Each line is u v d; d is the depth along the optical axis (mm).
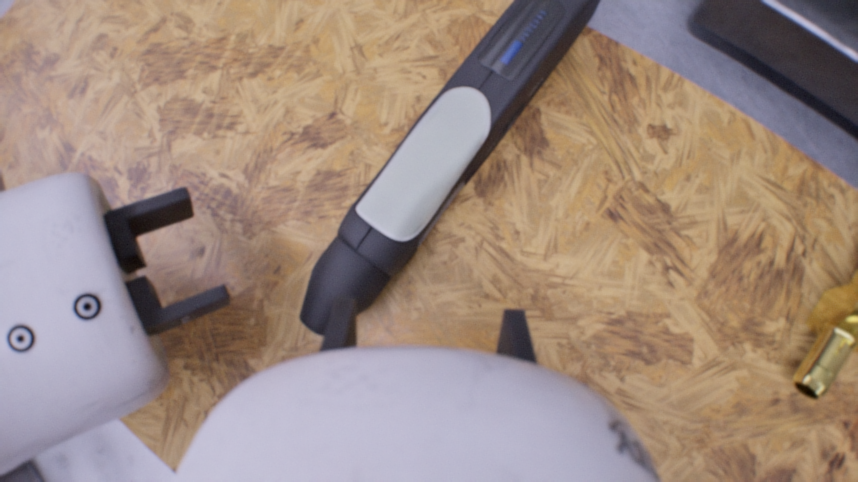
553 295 179
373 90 206
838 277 170
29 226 98
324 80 209
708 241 179
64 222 102
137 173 206
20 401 89
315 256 190
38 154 215
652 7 209
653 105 195
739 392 164
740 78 197
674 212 183
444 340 178
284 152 202
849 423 155
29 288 93
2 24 244
